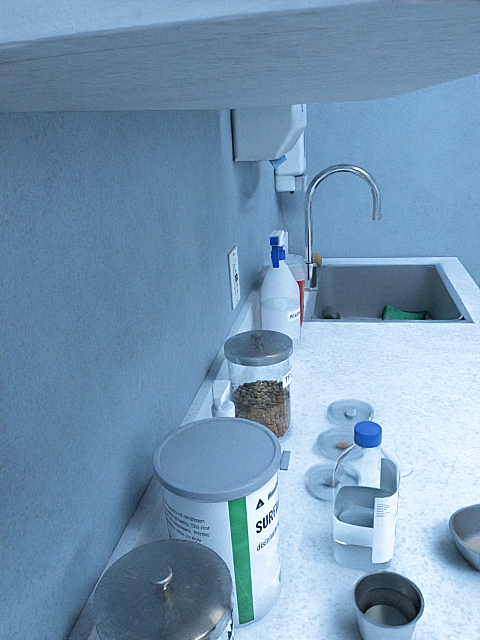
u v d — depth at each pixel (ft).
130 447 1.852
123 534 1.778
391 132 5.639
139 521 1.834
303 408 3.101
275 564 1.796
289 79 0.778
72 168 1.441
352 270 5.840
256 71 0.601
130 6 0.280
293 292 3.726
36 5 0.288
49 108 1.146
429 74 0.832
